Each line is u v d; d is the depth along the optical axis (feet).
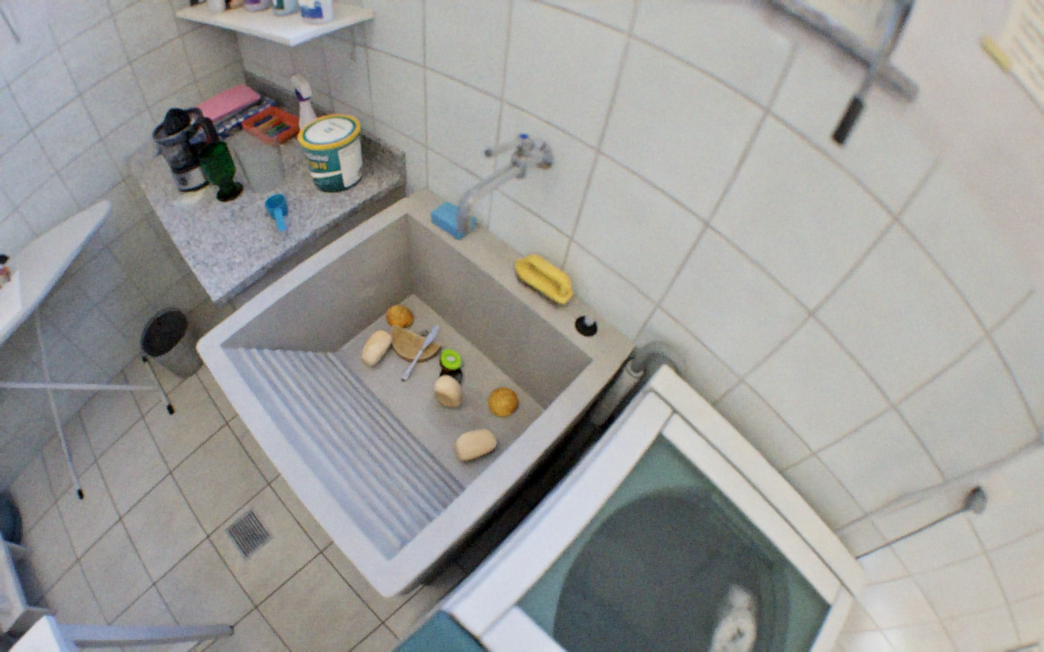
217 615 4.286
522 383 3.553
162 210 3.299
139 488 4.946
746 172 1.417
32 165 2.896
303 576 4.589
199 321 6.191
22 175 2.855
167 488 4.977
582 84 1.740
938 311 0.939
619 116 1.723
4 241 3.083
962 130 0.512
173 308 5.393
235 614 4.315
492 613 1.724
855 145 0.944
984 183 0.525
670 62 1.340
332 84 3.234
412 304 4.012
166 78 3.558
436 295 3.723
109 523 4.677
